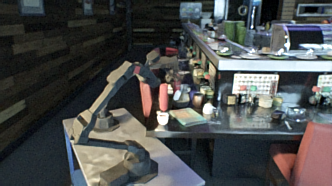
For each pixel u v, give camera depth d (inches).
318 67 67.71
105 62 231.68
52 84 128.33
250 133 53.39
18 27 99.09
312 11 337.72
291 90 70.95
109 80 37.57
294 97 71.60
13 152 95.80
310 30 82.87
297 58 72.58
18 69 99.32
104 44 226.81
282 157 62.76
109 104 146.98
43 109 119.33
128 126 62.46
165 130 54.54
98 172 44.27
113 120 62.09
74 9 155.31
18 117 100.02
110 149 51.82
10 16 94.15
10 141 94.98
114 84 36.57
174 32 388.91
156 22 385.11
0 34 88.84
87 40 180.34
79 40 164.63
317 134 48.51
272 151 68.60
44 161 90.01
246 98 71.87
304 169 52.44
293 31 82.84
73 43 154.62
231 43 108.98
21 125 101.97
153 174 43.29
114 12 258.91
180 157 93.18
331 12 331.65
